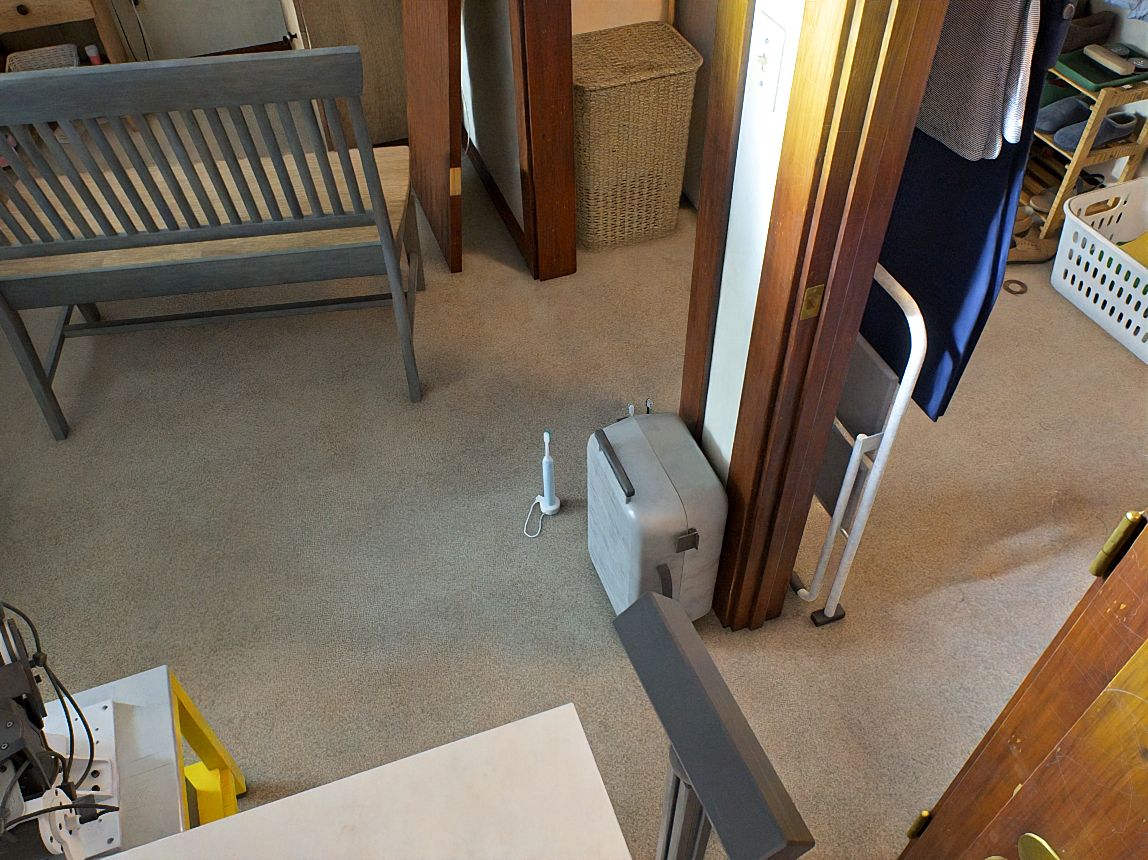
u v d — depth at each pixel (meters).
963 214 1.438
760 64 1.283
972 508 2.269
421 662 2.026
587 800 1.004
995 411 2.485
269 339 2.761
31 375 2.380
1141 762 0.683
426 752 1.045
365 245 2.286
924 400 1.664
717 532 1.792
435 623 2.091
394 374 2.644
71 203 2.046
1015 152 1.316
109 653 2.061
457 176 2.712
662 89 2.646
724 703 0.401
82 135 3.600
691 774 0.386
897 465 2.367
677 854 0.493
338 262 2.309
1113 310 2.720
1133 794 0.700
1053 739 1.051
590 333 2.741
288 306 2.625
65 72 1.758
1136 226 2.845
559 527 2.263
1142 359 2.600
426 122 2.863
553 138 2.569
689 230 3.074
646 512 1.715
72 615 2.131
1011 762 1.142
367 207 2.409
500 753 1.042
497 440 2.462
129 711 1.456
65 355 2.737
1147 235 2.696
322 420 2.529
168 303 2.888
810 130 1.191
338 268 2.322
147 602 2.149
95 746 1.408
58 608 2.144
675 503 1.718
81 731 1.425
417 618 2.101
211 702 1.975
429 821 0.993
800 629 2.056
